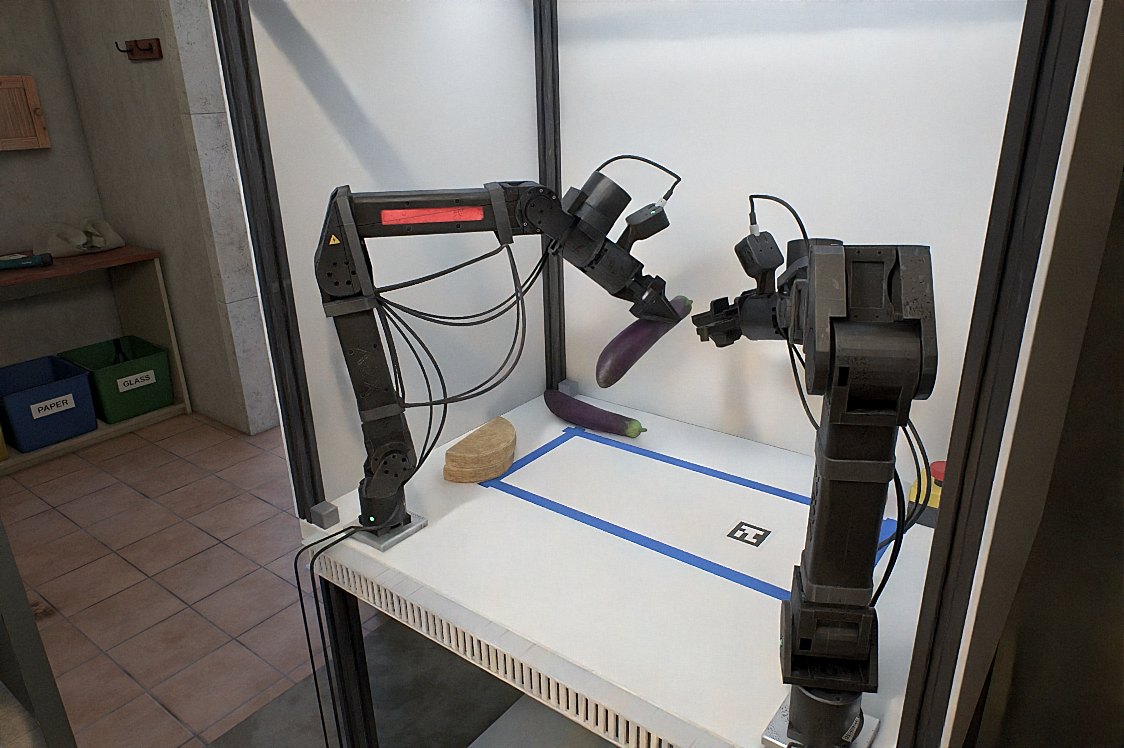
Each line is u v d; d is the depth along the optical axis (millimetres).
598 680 808
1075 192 492
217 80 3043
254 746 1856
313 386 1090
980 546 529
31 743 1171
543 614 904
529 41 1296
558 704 831
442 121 1180
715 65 1157
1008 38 928
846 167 1087
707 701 773
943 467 1049
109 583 2479
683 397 1376
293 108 979
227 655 2154
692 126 1209
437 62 1149
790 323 818
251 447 3381
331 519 1088
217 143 3094
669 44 1191
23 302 3544
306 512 1097
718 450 1285
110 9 3119
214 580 2481
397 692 2009
